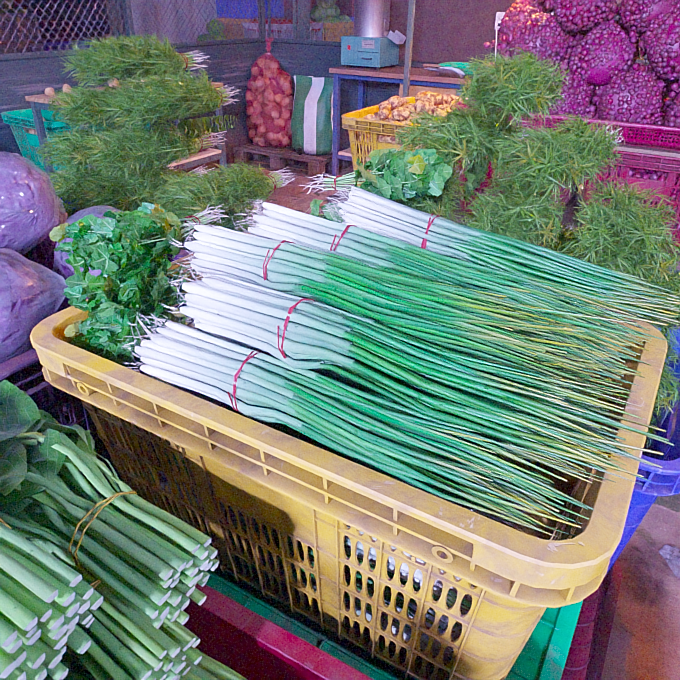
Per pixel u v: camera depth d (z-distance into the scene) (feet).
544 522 2.653
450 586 1.610
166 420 1.816
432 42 13.931
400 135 2.788
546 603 1.356
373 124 7.759
